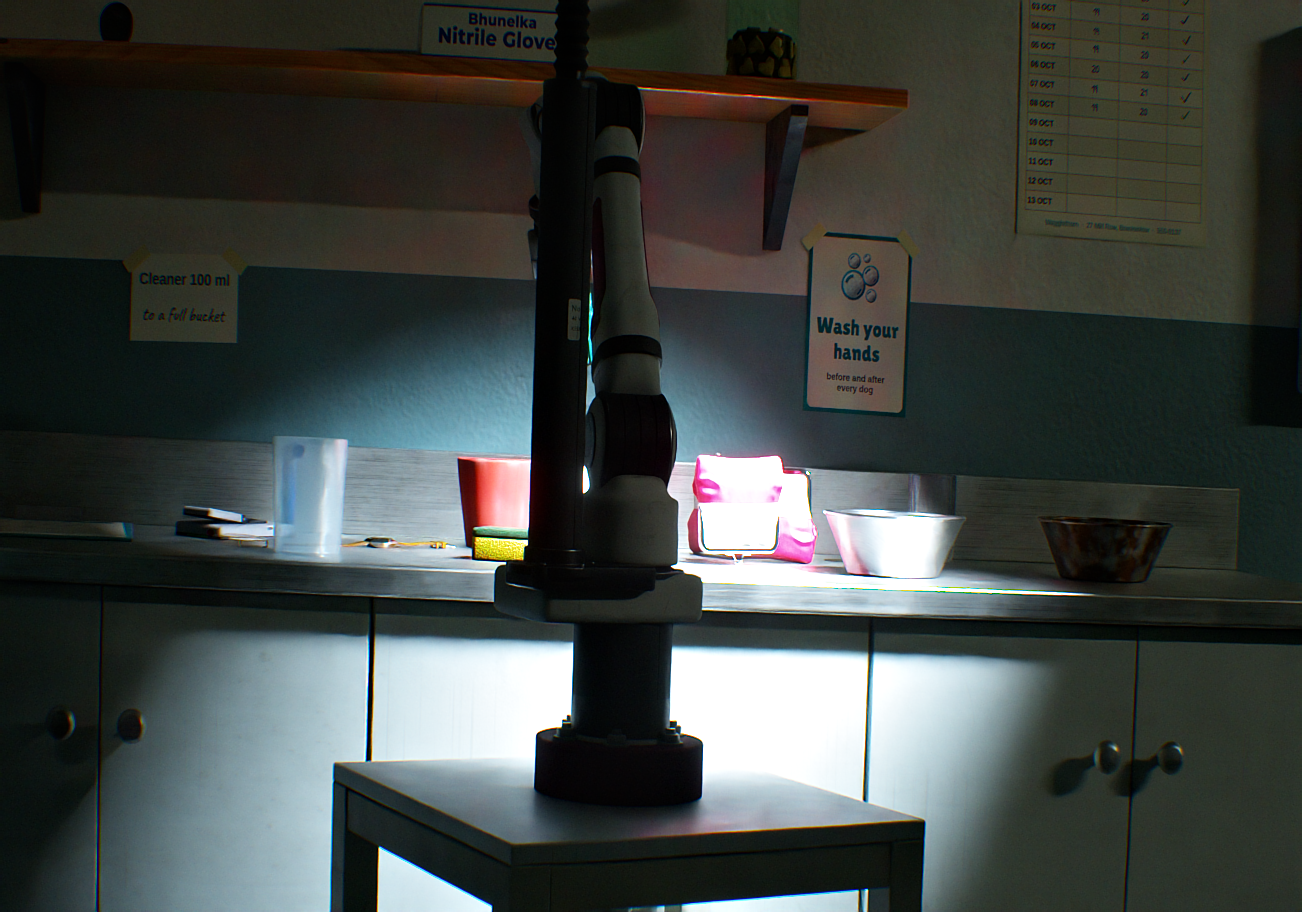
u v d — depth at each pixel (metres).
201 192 2.984
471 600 2.460
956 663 2.548
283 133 2.996
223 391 2.992
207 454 2.971
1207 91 3.153
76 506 2.950
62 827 2.428
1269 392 3.172
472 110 3.027
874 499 3.082
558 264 2.076
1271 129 3.167
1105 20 3.132
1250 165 3.164
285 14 2.993
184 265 2.981
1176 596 2.559
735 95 2.829
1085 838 2.571
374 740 2.469
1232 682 2.590
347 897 2.246
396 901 2.475
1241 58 3.160
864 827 2.071
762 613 2.521
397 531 3.003
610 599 2.114
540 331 2.086
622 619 2.123
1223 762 2.591
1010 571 2.887
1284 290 3.173
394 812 2.132
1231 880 2.595
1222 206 3.159
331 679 2.462
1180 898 2.587
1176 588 2.688
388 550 2.703
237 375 2.994
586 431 2.179
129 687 2.435
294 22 2.995
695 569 2.637
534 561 2.081
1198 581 2.848
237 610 2.448
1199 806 2.588
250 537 2.686
